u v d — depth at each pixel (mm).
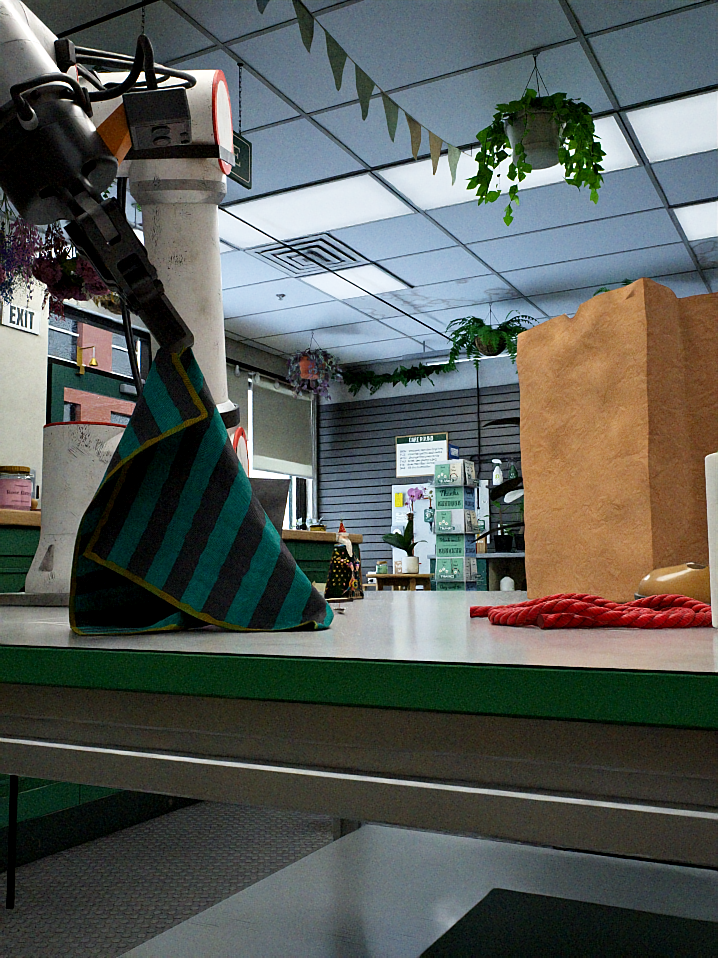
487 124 4117
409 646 450
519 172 3693
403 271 6113
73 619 627
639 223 5306
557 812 356
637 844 341
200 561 588
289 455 8489
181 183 1051
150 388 600
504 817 365
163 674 438
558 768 368
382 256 5820
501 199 4946
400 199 4902
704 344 1037
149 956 1226
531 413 1194
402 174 4604
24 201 591
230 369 7753
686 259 5927
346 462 8810
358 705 389
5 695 499
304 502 8836
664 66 3656
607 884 1492
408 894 1454
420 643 469
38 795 2433
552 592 1138
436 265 5999
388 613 822
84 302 6304
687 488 1012
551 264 5991
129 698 459
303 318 7215
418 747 385
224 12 3279
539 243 5614
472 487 6510
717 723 323
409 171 4571
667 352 1008
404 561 6787
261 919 1354
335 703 394
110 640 511
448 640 488
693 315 1044
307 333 7666
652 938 916
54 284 4536
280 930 1312
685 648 424
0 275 4601
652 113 4013
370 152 4380
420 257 5844
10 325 5710
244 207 5000
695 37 3459
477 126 4134
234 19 3321
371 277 6203
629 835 343
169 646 464
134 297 607
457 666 370
